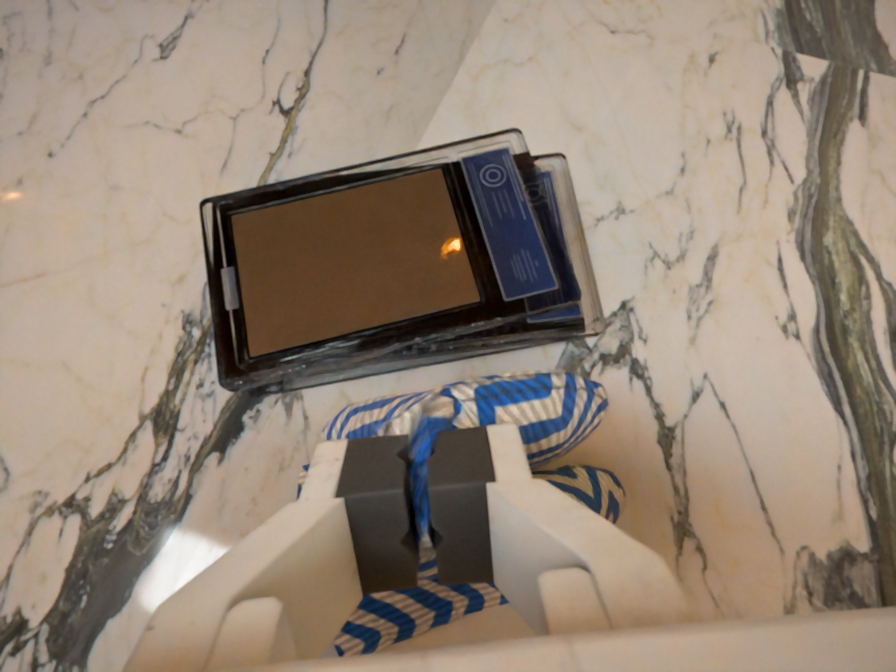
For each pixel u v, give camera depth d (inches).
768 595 7.59
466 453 3.26
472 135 10.48
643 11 11.43
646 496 8.08
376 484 3.07
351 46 11.36
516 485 2.94
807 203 9.72
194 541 8.07
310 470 3.23
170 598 2.39
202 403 8.79
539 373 4.55
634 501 8.06
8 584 7.95
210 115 10.84
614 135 10.37
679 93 10.66
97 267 9.72
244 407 8.75
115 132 10.76
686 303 9.13
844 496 8.01
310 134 10.60
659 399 8.58
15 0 12.07
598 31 11.28
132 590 7.87
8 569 8.02
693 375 8.70
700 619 7.51
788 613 7.51
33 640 7.69
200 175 10.35
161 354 9.11
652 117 10.49
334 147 10.48
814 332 8.89
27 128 10.85
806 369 8.68
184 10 11.85
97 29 11.72
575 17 11.44
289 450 8.48
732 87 10.67
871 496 8.00
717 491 8.08
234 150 10.53
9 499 8.37
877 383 8.57
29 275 9.70
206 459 8.48
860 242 9.42
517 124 10.53
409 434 3.60
